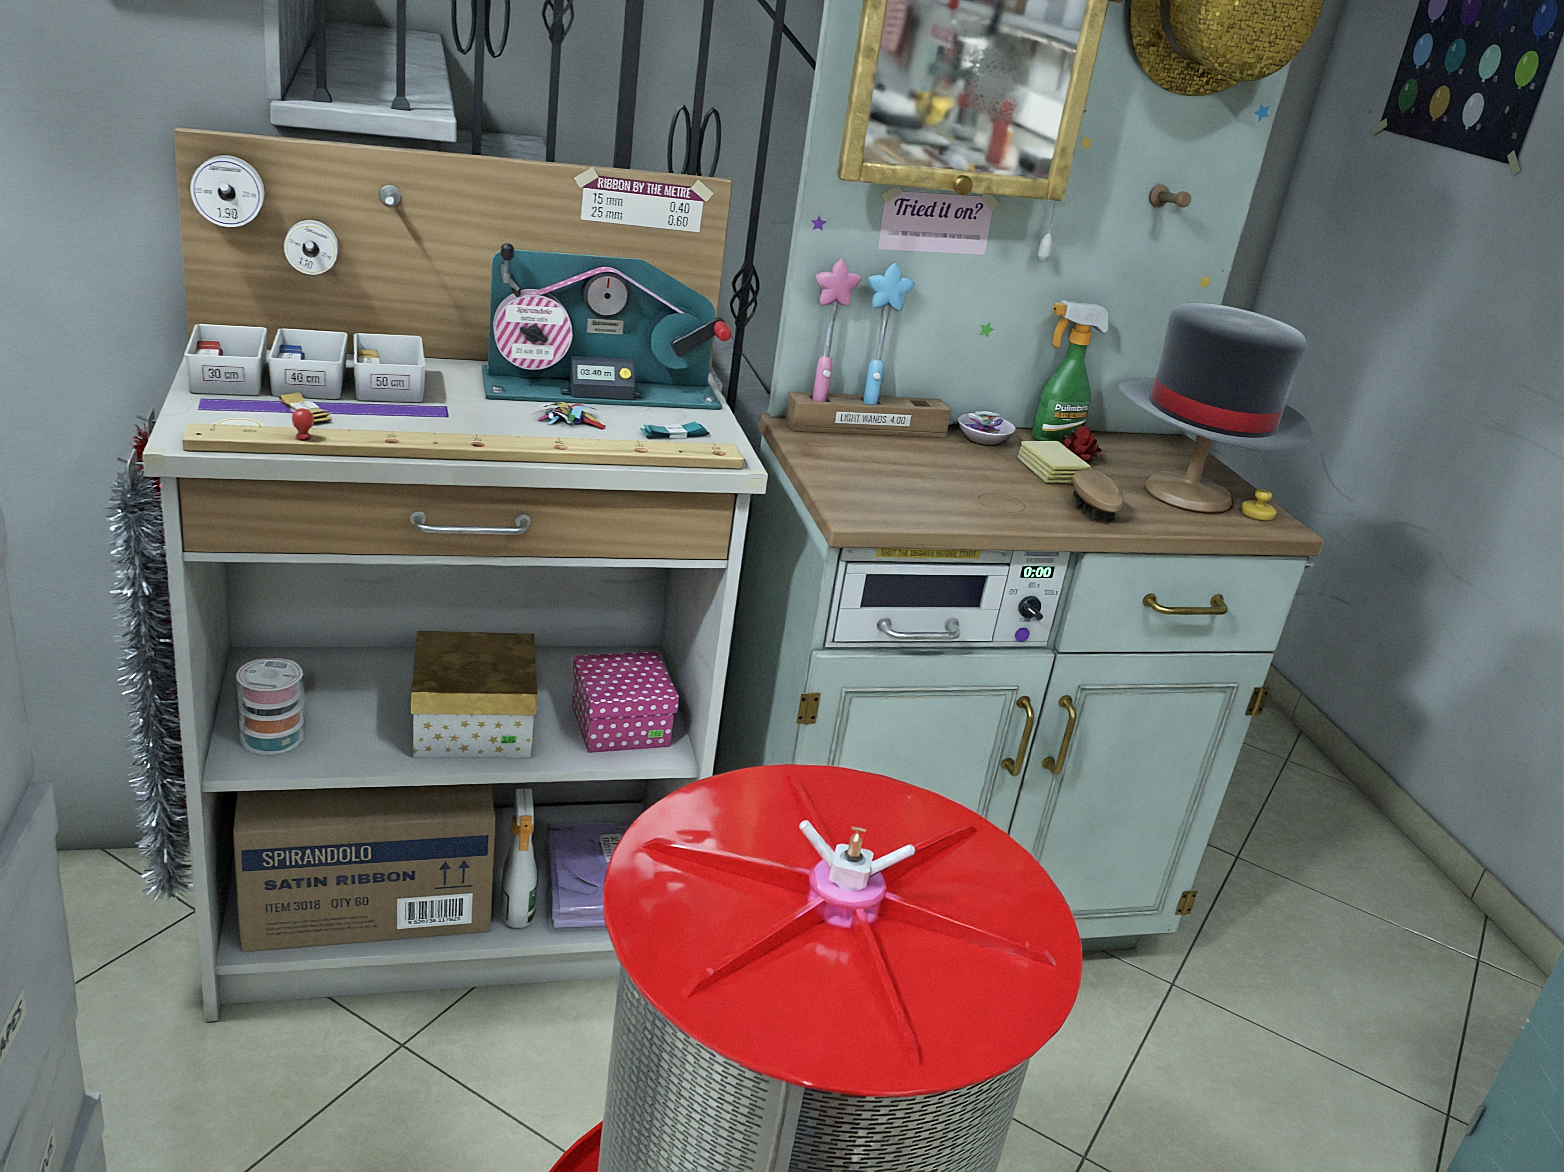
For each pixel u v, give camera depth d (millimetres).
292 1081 1885
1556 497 2462
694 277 1963
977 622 1889
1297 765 3003
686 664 2051
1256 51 1830
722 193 1914
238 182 1716
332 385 1728
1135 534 1860
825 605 1825
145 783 1801
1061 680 1960
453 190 1827
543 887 2173
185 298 1815
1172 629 1963
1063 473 1983
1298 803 2866
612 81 2745
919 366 2096
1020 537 1812
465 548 1695
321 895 1948
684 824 1157
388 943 2016
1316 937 2474
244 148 1743
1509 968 2470
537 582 2148
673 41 2735
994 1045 977
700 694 1954
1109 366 2175
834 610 1828
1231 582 1947
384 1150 1806
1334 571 3046
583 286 1825
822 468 1920
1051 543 1829
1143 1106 2056
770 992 994
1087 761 2046
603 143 2799
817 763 1929
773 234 2975
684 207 1910
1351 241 2999
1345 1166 2005
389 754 1889
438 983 2068
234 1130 1803
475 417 1752
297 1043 1945
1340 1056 2209
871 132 1815
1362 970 2409
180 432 1585
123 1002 1969
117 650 2086
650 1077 1041
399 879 1972
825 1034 965
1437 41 2751
